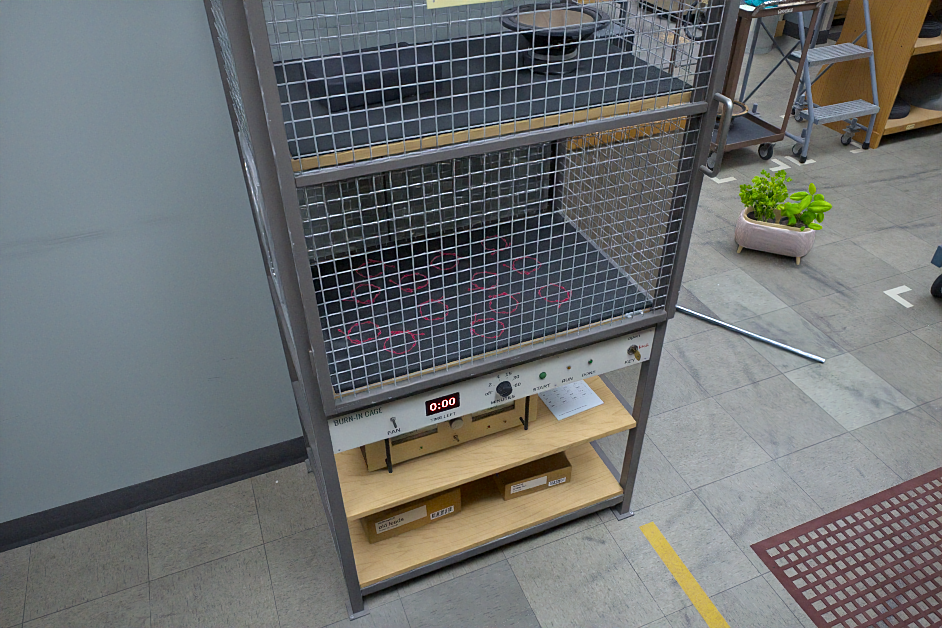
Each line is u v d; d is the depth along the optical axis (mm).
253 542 1965
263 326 1867
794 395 2402
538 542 1953
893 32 3694
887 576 1854
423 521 1850
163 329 1759
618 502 1968
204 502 2077
